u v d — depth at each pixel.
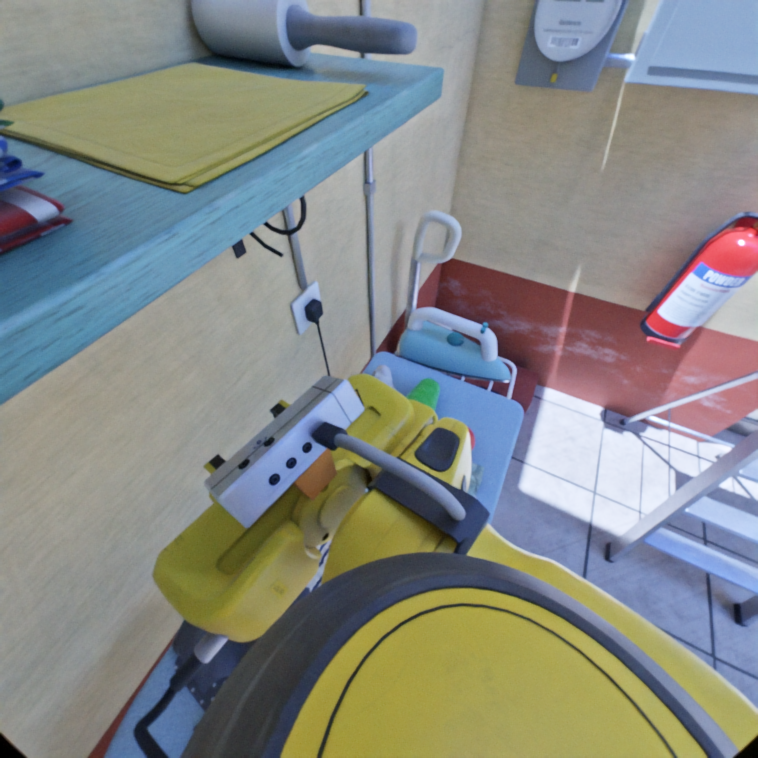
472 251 1.511
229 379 0.584
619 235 1.208
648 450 1.647
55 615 0.452
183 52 0.346
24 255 0.138
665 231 1.142
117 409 0.420
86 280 0.130
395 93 0.282
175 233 0.153
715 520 1.081
